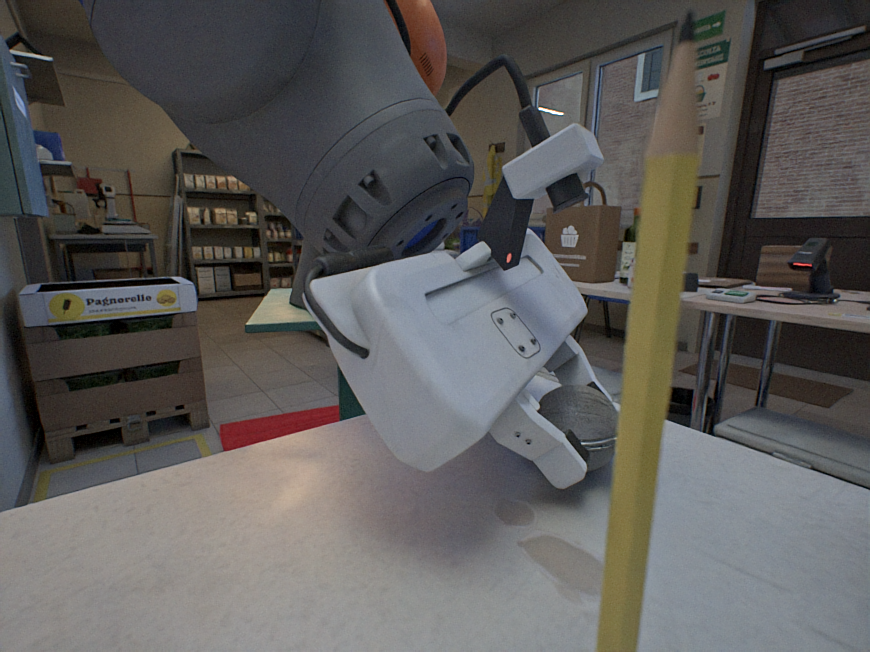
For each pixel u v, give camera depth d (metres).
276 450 0.250
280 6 0.173
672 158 0.060
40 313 1.759
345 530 0.184
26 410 1.851
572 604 0.149
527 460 0.241
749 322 3.414
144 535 0.182
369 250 0.191
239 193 6.310
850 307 1.244
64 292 1.794
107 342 1.901
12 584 0.158
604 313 3.980
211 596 0.152
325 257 0.170
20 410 1.749
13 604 0.149
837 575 0.163
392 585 0.156
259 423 2.225
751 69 3.195
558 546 0.176
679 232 0.062
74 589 0.155
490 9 4.260
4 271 1.853
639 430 0.069
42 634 0.138
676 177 0.060
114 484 0.217
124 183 5.550
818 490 0.216
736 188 3.354
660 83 3.595
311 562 0.167
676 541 0.179
